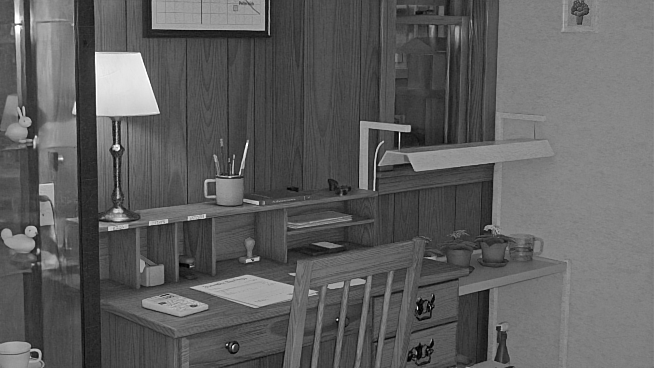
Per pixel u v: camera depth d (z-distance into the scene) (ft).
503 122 13.268
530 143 12.554
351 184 11.940
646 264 12.021
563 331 12.767
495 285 11.769
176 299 8.775
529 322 13.365
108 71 8.997
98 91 8.979
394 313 9.785
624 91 12.044
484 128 13.295
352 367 9.873
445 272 10.166
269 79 10.987
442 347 10.295
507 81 13.300
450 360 10.398
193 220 10.067
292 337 7.833
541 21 12.829
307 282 7.748
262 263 10.456
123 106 8.968
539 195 13.076
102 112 8.938
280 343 8.894
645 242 12.006
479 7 13.151
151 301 8.709
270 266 10.327
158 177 10.217
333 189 11.216
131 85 9.037
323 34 11.410
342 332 8.233
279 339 8.881
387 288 8.499
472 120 13.394
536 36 12.904
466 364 12.463
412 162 11.163
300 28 11.187
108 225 9.104
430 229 12.912
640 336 12.161
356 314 9.456
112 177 9.879
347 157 11.852
